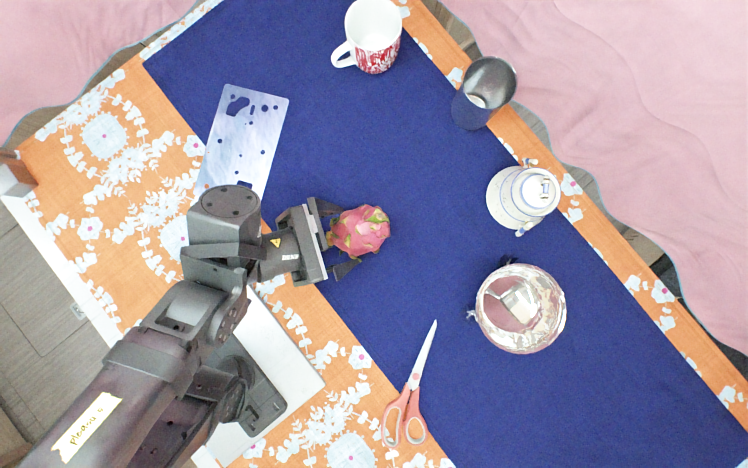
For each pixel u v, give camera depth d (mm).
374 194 593
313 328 582
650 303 576
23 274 1522
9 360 1500
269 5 616
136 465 333
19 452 1380
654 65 363
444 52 608
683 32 323
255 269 411
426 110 601
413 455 568
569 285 579
